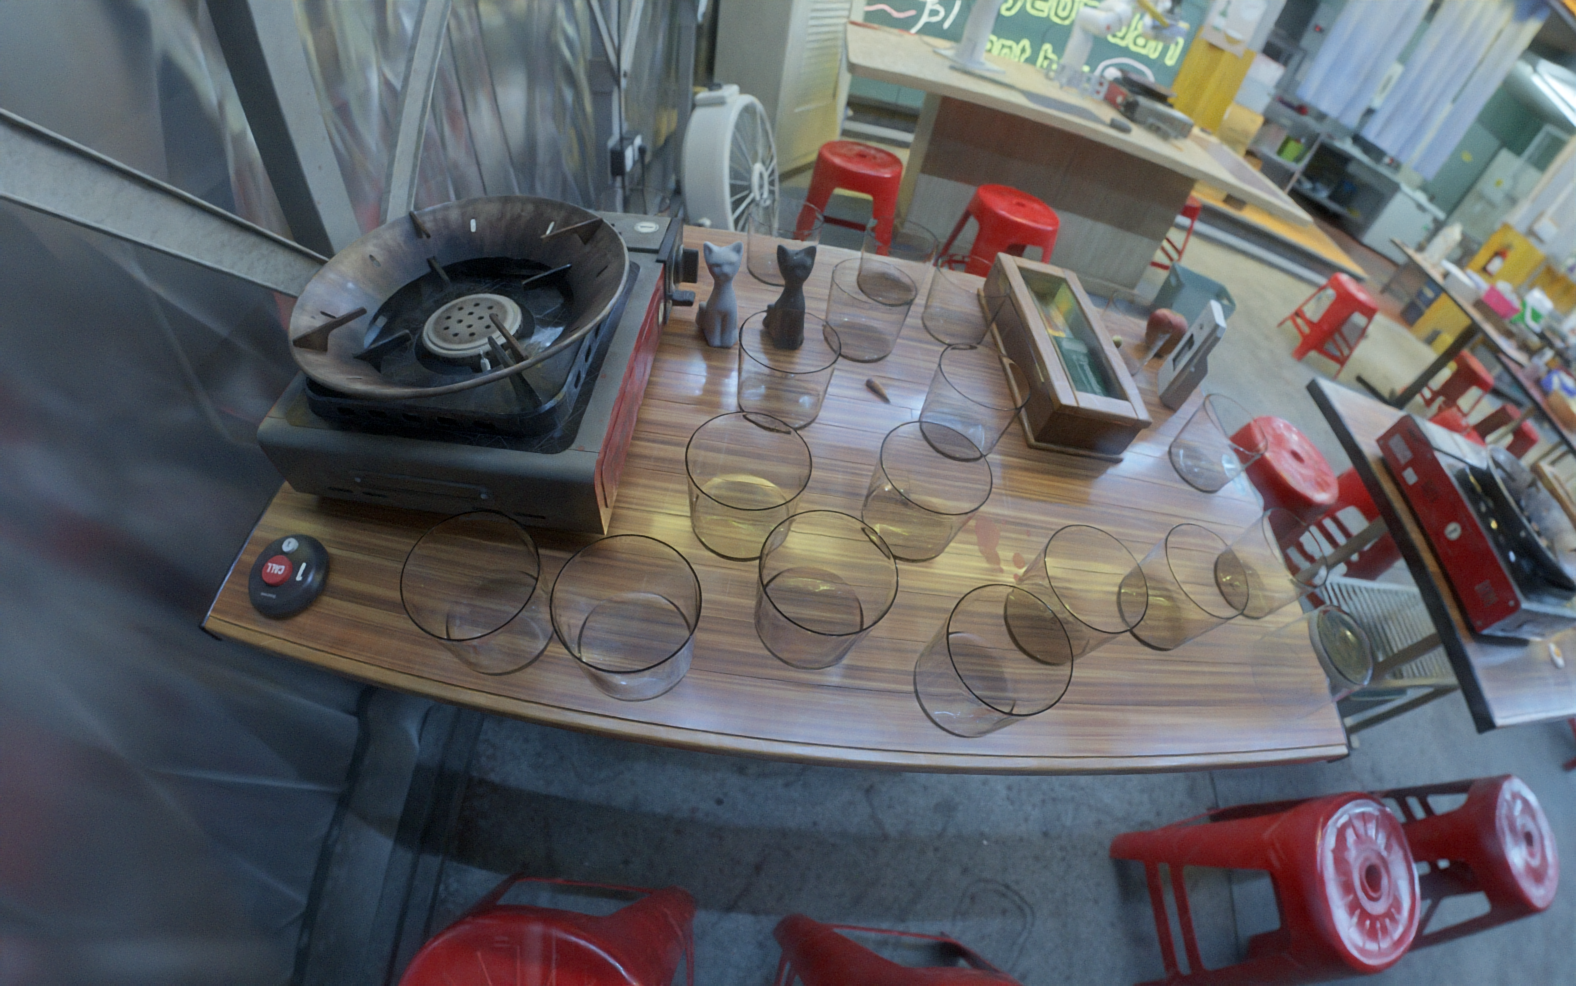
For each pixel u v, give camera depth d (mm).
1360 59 2059
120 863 444
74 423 416
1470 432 1488
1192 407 658
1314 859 570
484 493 383
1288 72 3623
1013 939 864
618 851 899
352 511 417
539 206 470
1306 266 3129
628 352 438
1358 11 1861
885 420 554
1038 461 551
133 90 908
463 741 961
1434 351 3254
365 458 359
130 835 468
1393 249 4680
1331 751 387
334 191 437
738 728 365
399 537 410
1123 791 1051
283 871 749
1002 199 1656
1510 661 474
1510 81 2890
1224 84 2378
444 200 1258
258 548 381
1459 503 534
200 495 629
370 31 1131
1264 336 2456
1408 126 2234
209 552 654
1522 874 520
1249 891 915
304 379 382
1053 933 872
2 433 328
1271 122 2799
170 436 564
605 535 439
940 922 879
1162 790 1055
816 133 2439
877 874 926
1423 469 599
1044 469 545
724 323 567
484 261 493
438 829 859
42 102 678
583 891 848
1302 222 1572
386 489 386
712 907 863
